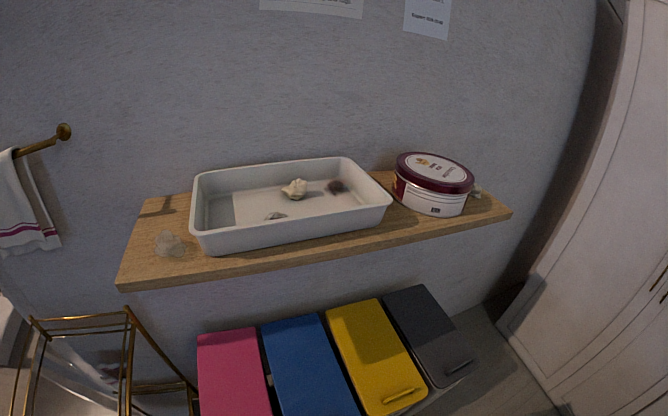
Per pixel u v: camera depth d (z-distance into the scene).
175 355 0.905
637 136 0.571
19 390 0.670
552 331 1.084
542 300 1.163
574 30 0.607
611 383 0.666
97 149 0.426
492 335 1.458
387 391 0.662
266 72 0.479
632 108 0.560
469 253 1.174
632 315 0.629
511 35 0.573
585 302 0.898
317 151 0.623
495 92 0.682
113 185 0.484
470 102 0.677
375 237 0.475
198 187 0.478
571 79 0.754
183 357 0.928
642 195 0.595
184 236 0.439
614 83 0.865
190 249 0.414
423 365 0.733
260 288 0.829
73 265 0.537
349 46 0.496
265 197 0.555
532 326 1.223
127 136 0.442
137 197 0.524
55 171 0.399
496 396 1.114
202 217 0.455
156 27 0.348
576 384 0.869
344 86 0.549
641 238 0.613
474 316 1.592
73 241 0.504
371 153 0.676
